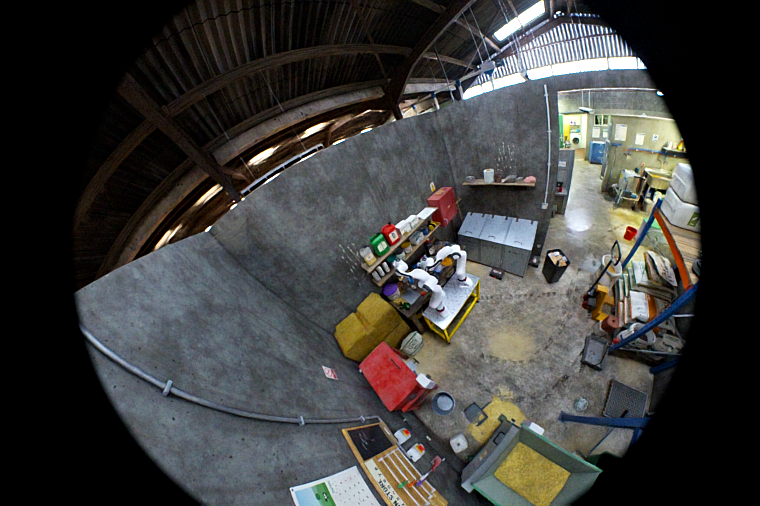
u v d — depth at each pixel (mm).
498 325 1908
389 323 1909
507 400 1142
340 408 764
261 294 1141
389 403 1088
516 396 1120
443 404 1454
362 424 743
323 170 1381
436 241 2711
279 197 1209
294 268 1458
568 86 600
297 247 1429
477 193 2564
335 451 414
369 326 1818
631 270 759
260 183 1765
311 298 1651
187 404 152
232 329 582
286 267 1404
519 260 2064
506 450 397
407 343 1901
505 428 634
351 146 1469
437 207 2253
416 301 2020
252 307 893
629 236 1121
